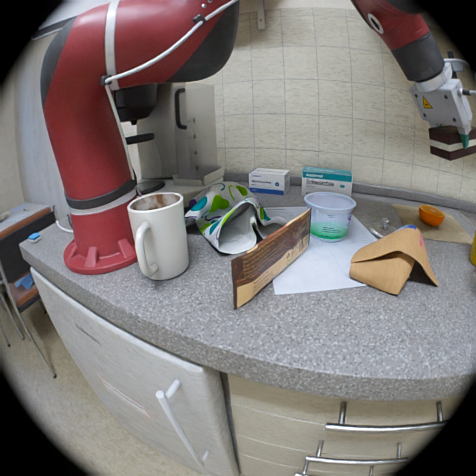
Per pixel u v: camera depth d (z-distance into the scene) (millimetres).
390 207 553
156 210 290
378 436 259
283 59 612
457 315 205
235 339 235
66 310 392
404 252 262
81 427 729
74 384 952
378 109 564
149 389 353
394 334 211
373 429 200
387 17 183
